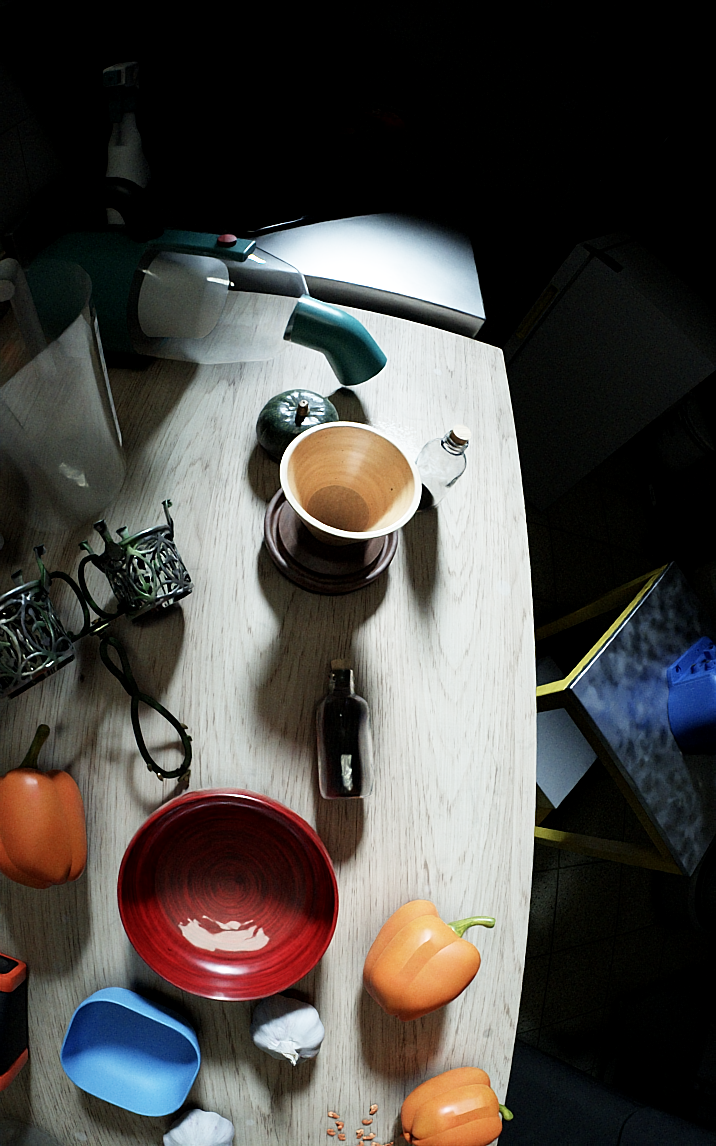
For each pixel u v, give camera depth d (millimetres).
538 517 1557
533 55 673
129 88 158
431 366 445
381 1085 315
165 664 327
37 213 178
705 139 769
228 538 354
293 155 439
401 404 423
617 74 656
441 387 442
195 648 335
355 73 392
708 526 1553
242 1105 281
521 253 1692
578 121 987
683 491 1585
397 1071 321
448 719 383
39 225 191
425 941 285
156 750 316
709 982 1484
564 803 1407
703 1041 1394
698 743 621
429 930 293
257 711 342
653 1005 1319
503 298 1795
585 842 888
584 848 881
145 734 316
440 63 788
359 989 327
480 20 530
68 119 201
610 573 1617
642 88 690
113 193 180
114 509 330
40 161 219
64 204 178
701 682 598
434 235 482
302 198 423
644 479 1799
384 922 342
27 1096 225
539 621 1481
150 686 322
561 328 924
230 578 350
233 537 356
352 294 434
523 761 396
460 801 375
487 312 1730
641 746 624
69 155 255
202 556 346
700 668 635
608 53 557
